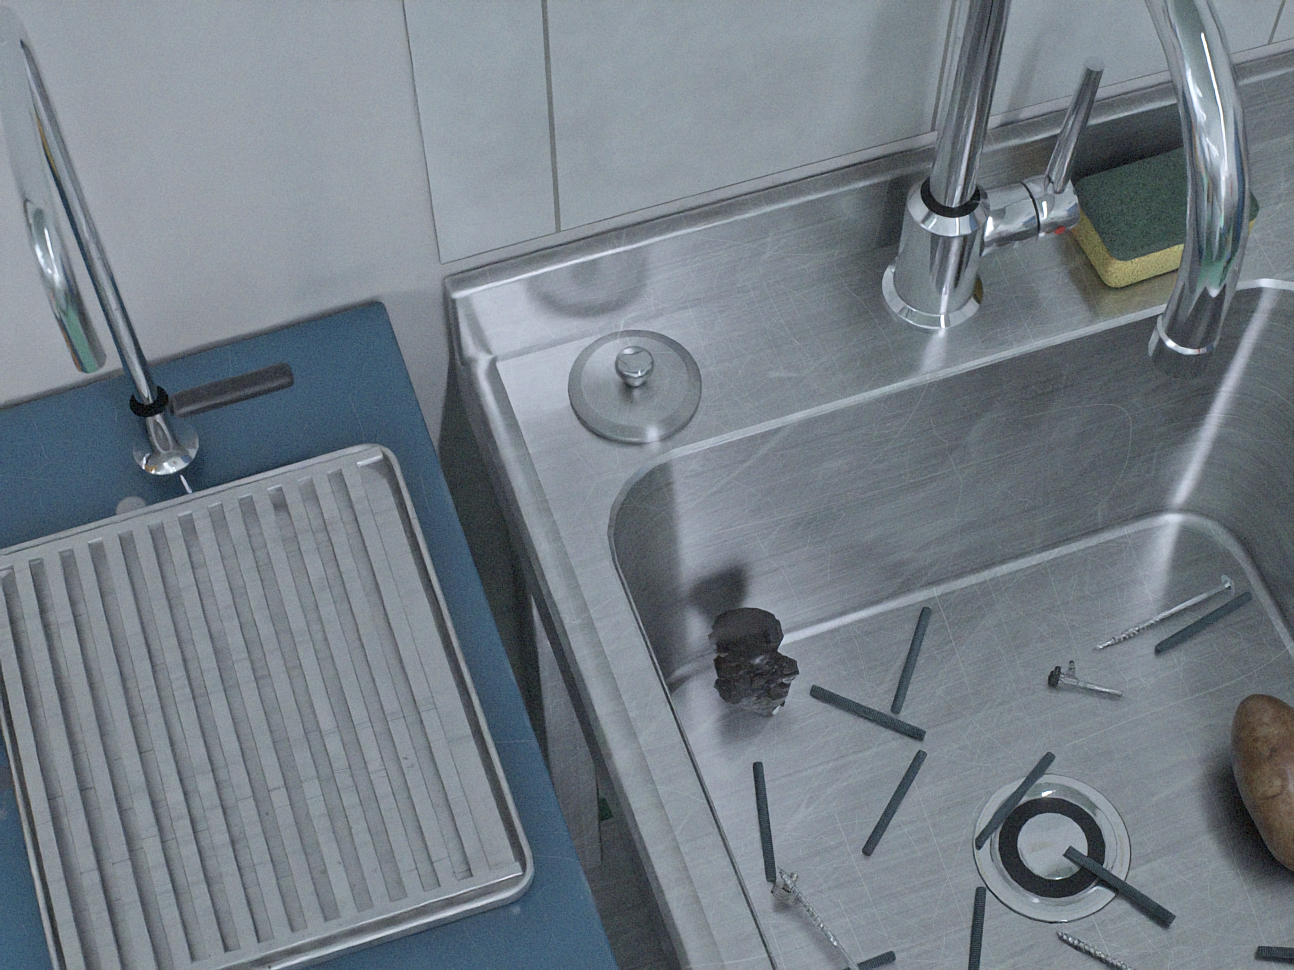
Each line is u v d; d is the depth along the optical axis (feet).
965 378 3.442
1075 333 3.457
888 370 3.412
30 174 1.973
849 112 3.265
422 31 2.789
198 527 2.964
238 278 3.112
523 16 2.832
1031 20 3.219
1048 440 3.708
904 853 3.728
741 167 3.291
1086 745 3.839
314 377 3.169
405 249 3.193
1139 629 3.951
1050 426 3.670
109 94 2.696
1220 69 2.296
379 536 2.955
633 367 3.311
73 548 2.946
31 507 3.047
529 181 3.141
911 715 3.875
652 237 3.311
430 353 3.448
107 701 2.863
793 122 3.238
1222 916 3.655
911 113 3.322
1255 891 3.679
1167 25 2.309
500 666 2.906
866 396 3.392
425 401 3.562
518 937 2.695
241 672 2.840
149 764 2.812
